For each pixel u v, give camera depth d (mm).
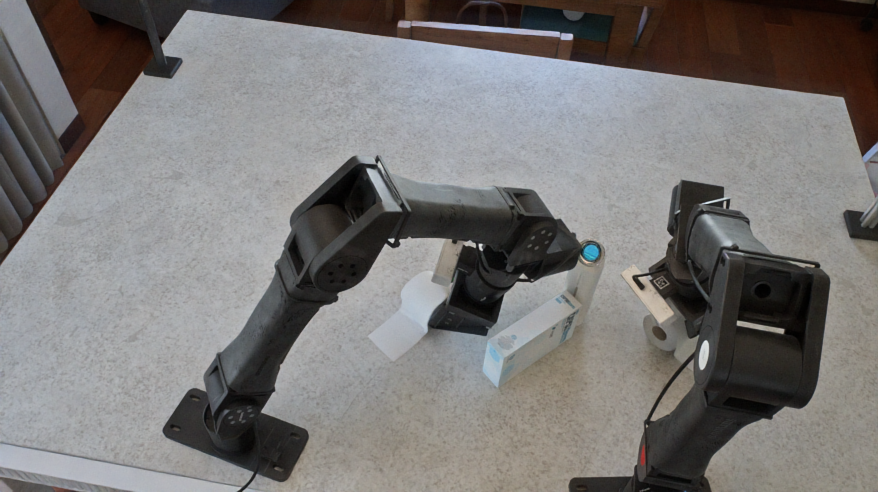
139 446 937
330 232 708
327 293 749
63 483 935
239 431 873
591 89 1467
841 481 947
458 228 768
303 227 722
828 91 2995
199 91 1409
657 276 989
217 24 1559
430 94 1434
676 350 1049
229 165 1280
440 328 1030
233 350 822
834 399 1026
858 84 3036
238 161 1287
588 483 920
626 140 1369
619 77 1497
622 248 1193
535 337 973
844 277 1173
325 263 691
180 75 1439
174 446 939
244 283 1113
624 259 1178
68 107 2541
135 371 1007
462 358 1043
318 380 1010
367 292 1112
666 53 3123
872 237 1221
